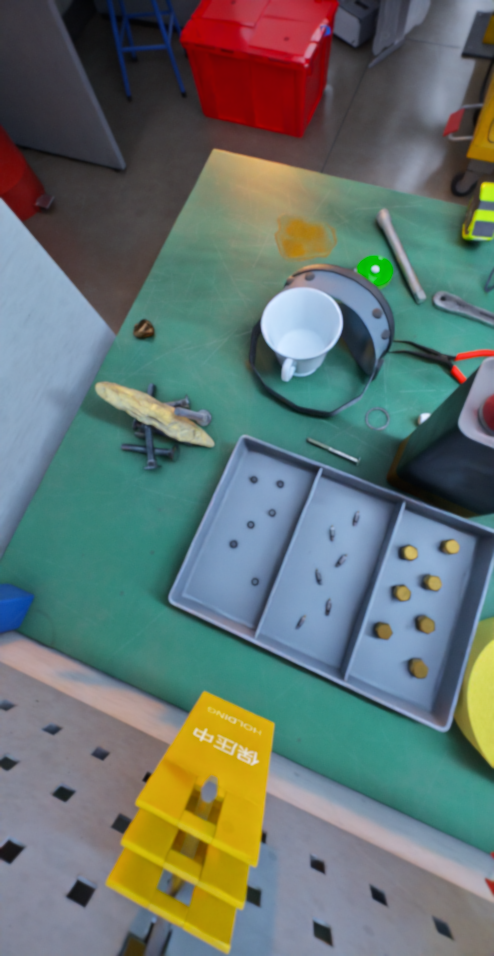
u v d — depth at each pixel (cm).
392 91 164.3
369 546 40.2
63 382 49.6
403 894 21.3
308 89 146.5
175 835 14.2
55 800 18.8
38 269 40.5
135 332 48.0
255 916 16.9
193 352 47.9
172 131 166.9
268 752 19.1
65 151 162.0
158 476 44.1
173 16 162.5
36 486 51.2
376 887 21.1
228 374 46.8
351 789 36.1
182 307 49.6
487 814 34.1
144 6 177.2
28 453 47.9
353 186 52.8
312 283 40.9
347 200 52.3
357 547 40.2
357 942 17.5
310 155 158.3
